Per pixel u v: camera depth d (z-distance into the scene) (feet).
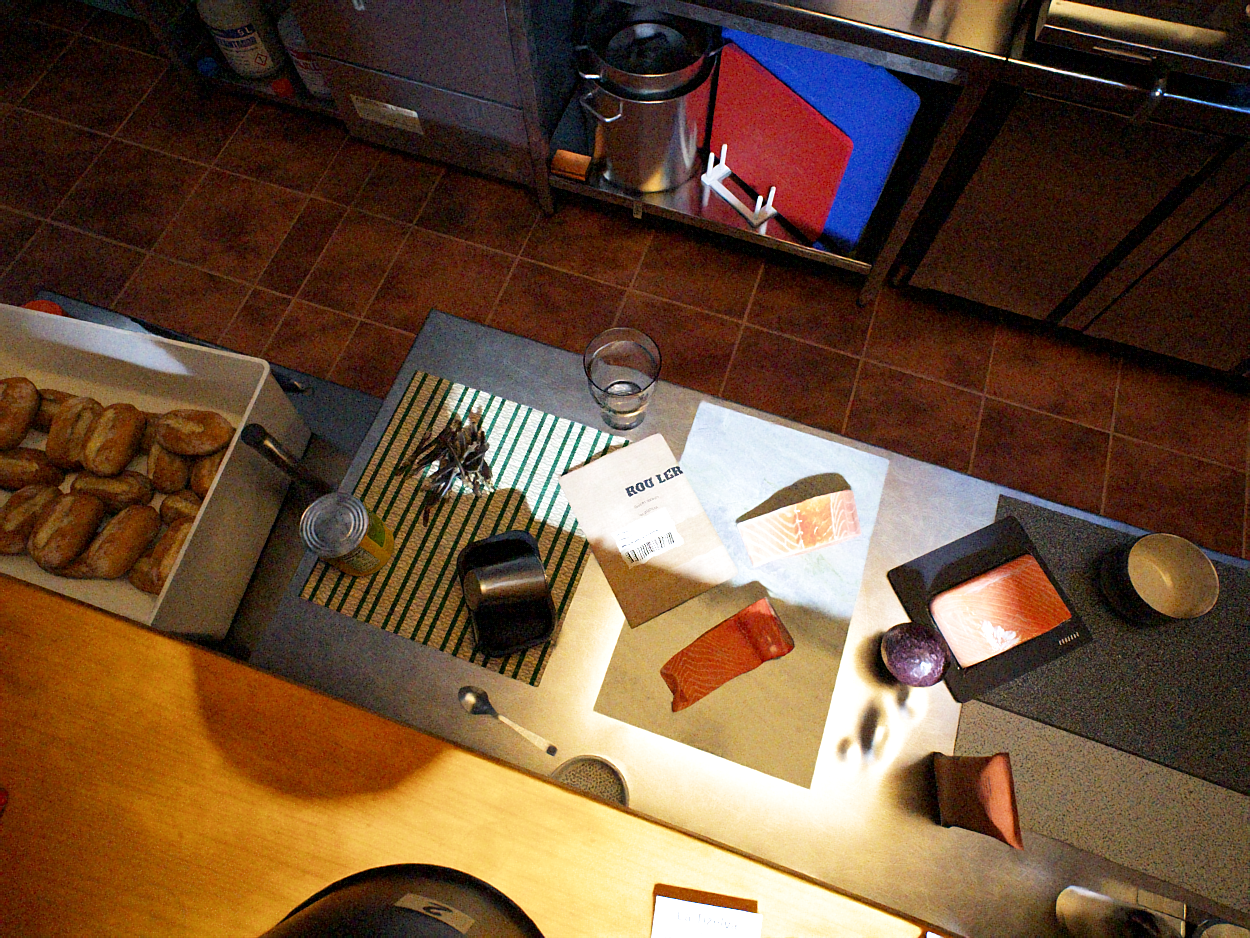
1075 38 4.127
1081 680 2.893
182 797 2.006
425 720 2.847
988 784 2.263
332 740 2.058
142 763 2.037
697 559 3.054
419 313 6.907
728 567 3.045
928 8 4.471
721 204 6.599
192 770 2.030
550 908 1.911
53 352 3.618
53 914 1.913
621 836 1.972
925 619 2.970
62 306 4.043
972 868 2.667
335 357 6.739
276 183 7.456
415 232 7.240
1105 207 5.056
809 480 3.197
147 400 3.833
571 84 7.210
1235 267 5.156
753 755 2.798
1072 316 6.098
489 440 3.251
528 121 6.162
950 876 2.658
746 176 6.542
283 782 2.019
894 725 2.845
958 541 3.087
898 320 6.890
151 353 3.357
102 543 3.276
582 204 7.364
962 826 2.431
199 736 2.061
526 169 6.984
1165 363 6.730
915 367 6.712
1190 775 2.773
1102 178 4.866
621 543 3.072
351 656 2.933
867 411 6.551
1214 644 2.945
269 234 7.231
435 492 3.137
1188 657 2.926
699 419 3.301
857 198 5.819
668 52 5.847
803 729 2.832
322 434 3.772
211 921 1.904
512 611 2.980
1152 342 6.063
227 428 3.351
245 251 7.158
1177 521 6.190
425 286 7.014
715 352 6.763
